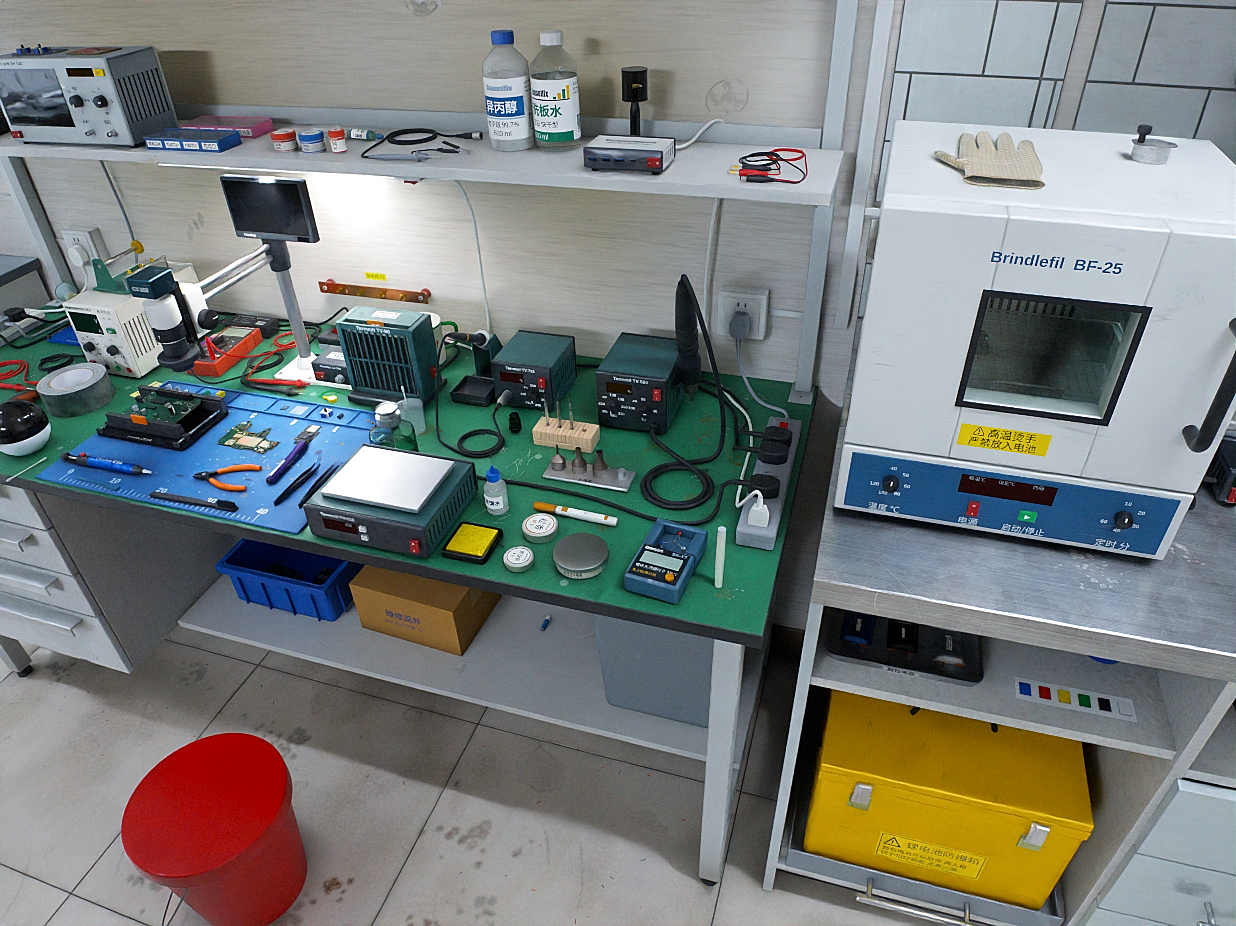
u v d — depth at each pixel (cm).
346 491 119.1
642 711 164.1
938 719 133.4
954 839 128.5
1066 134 104.7
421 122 143.3
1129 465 92.3
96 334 159.1
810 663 113.6
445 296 167.9
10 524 156.0
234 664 201.1
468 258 161.0
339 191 161.0
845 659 117.5
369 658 178.5
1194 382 84.7
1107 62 110.3
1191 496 92.2
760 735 180.4
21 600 173.8
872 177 129.6
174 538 184.6
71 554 158.9
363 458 125.7
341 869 158.2
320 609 185.5
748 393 152.0
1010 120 118.2
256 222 142.6
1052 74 113.2
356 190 159.7
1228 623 91.4
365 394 152.1
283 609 190.4
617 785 171.6
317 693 193.2
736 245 143.0
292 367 164.0
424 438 143.2
